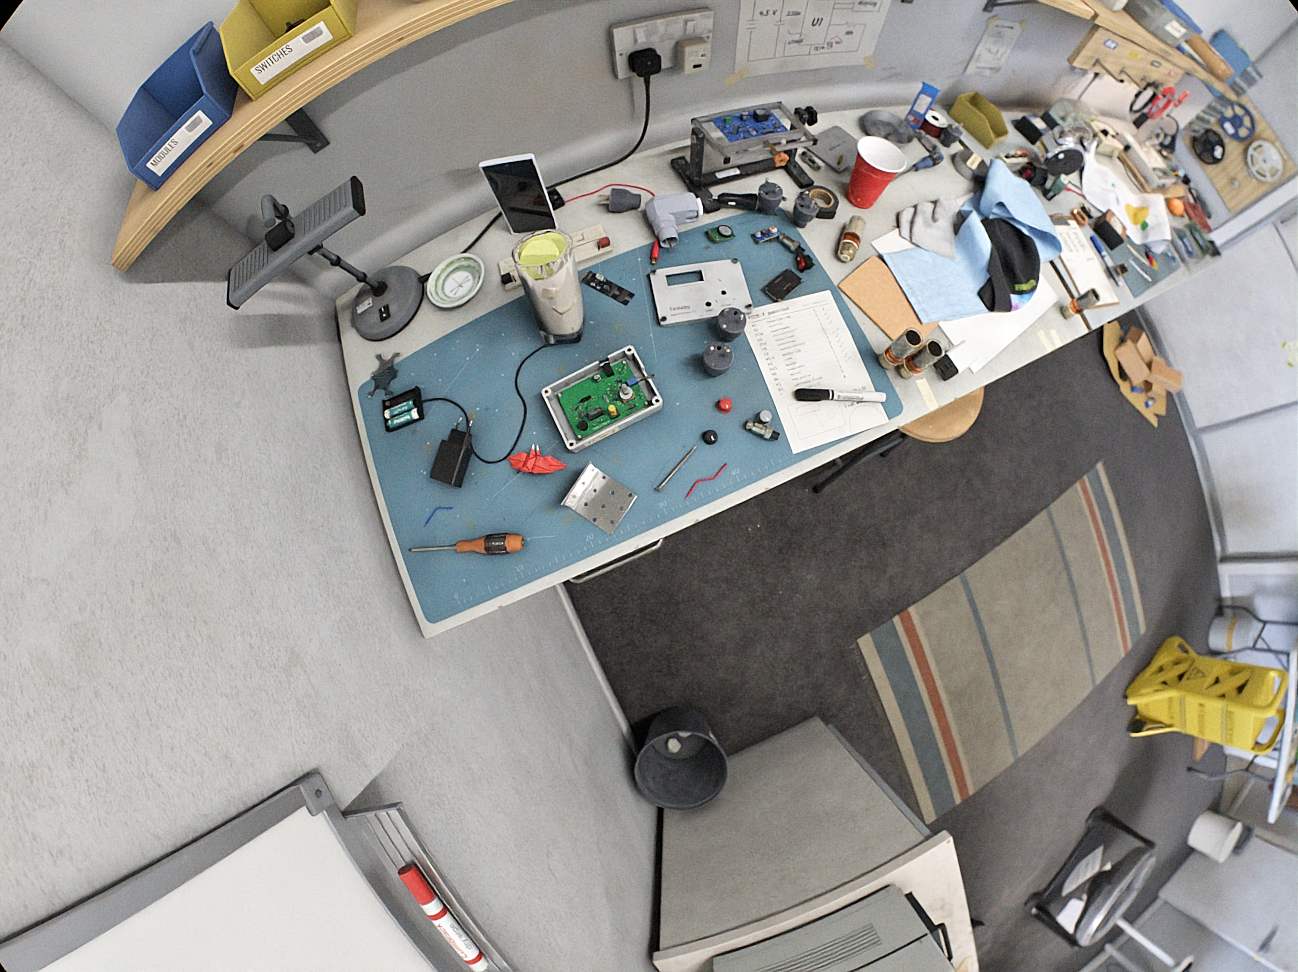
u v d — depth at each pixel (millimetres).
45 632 98
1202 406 1244
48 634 100
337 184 431
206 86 140
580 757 894
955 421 813
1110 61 280
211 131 173
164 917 81
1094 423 1416
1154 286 573
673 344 574
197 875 121
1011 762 1277
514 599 547
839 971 420
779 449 555
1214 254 576
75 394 151
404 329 594
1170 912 841
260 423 390
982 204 559
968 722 1311
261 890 158
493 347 582
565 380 548
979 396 817
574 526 552
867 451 1052
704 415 562
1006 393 1442
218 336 339
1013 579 1362
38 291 104
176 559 233
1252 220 551
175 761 161
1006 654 1332
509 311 588
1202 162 654
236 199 344
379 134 397
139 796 120
